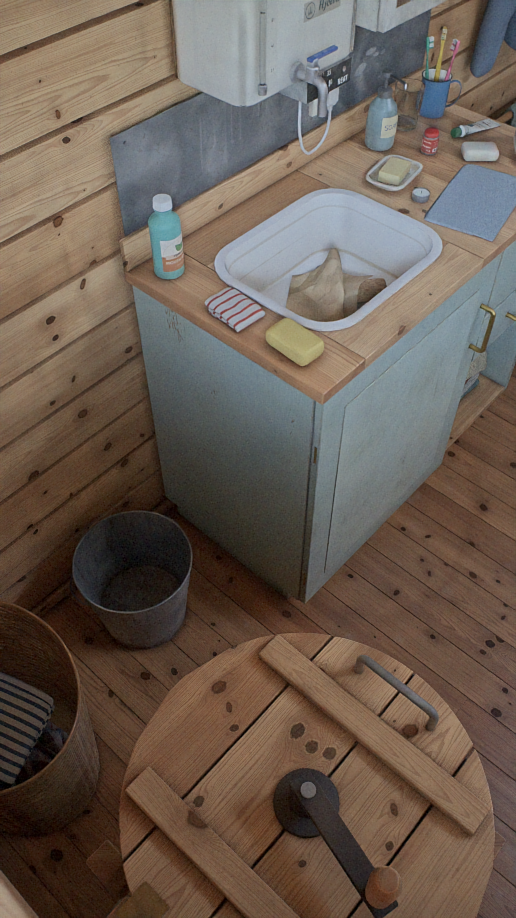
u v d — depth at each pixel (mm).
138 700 1836
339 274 1593
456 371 1821
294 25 1271
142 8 1244
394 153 1797
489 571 2059
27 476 1657
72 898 1567
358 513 1831
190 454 1844
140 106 1351
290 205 1651
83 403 1669
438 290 1475
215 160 1544
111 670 1884
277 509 1698
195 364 1571
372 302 1445
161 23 1288
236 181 1612
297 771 940
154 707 1825
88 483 1853
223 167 1573
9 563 1772
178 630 1946
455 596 2012
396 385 1564
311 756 959
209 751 963
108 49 1238
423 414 1804
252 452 1623
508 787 1705
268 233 1609
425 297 1461
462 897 857
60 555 1914
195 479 1910
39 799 1429
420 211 1644
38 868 1603
